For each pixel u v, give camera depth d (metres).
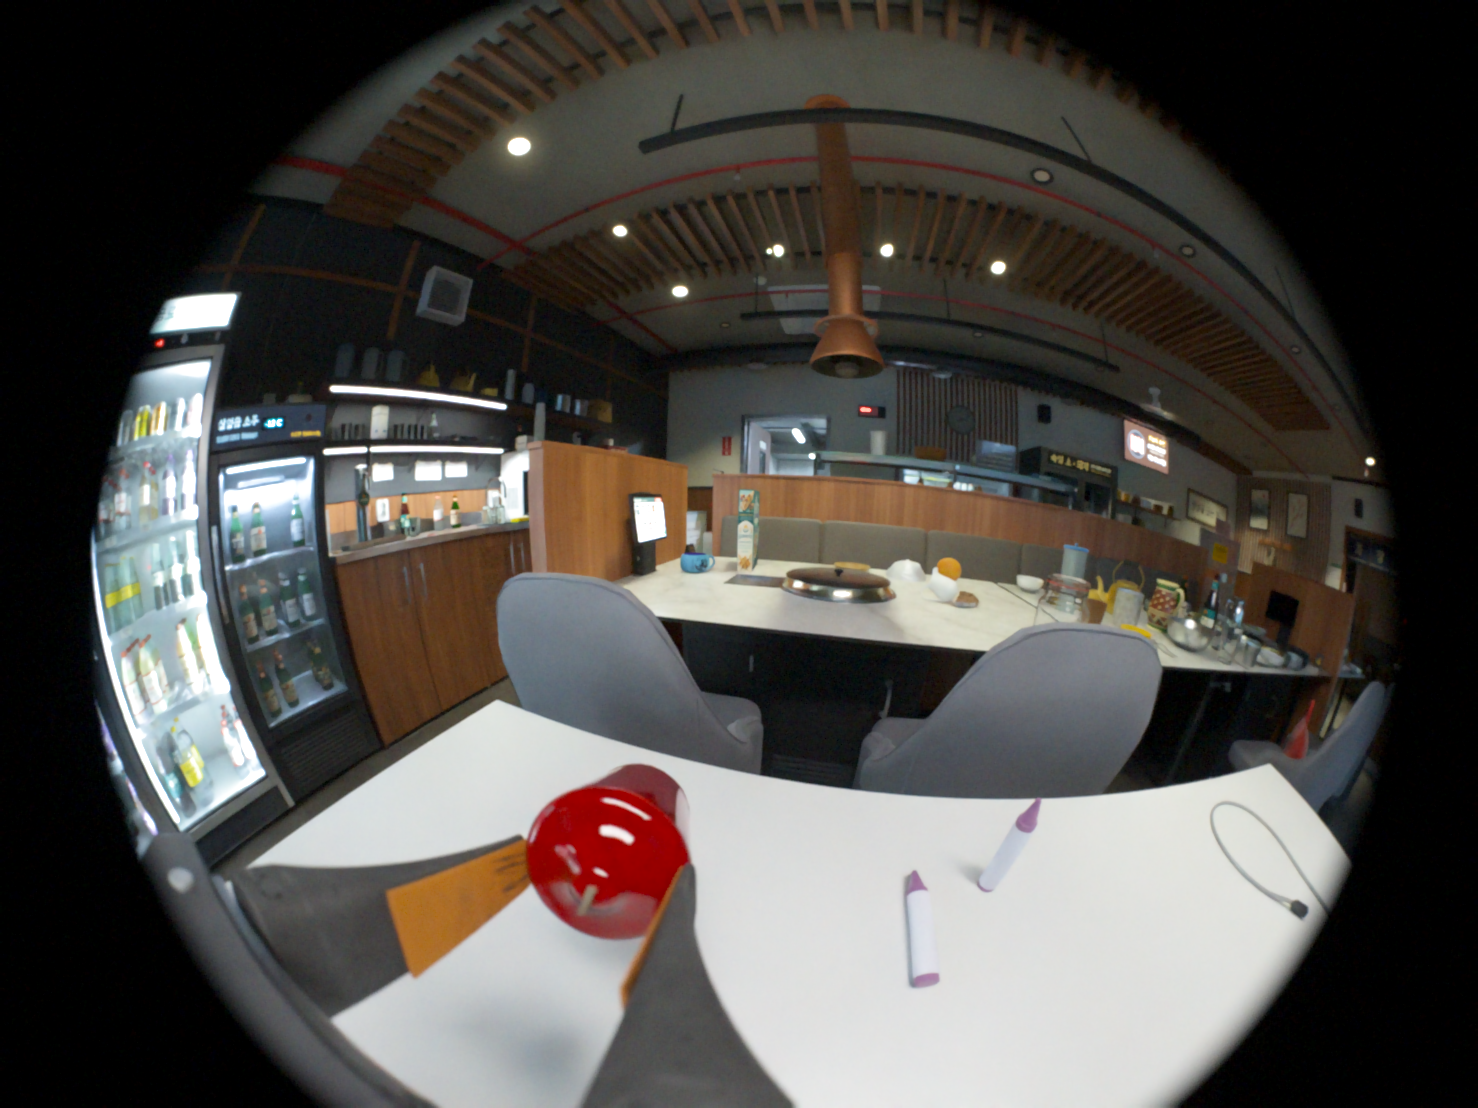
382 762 1.034
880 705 0.955
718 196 1.254
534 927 0.164
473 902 0.059
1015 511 1.712
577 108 0.432
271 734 0.535
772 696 1.029
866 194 1.129
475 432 1.947
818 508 2.012
